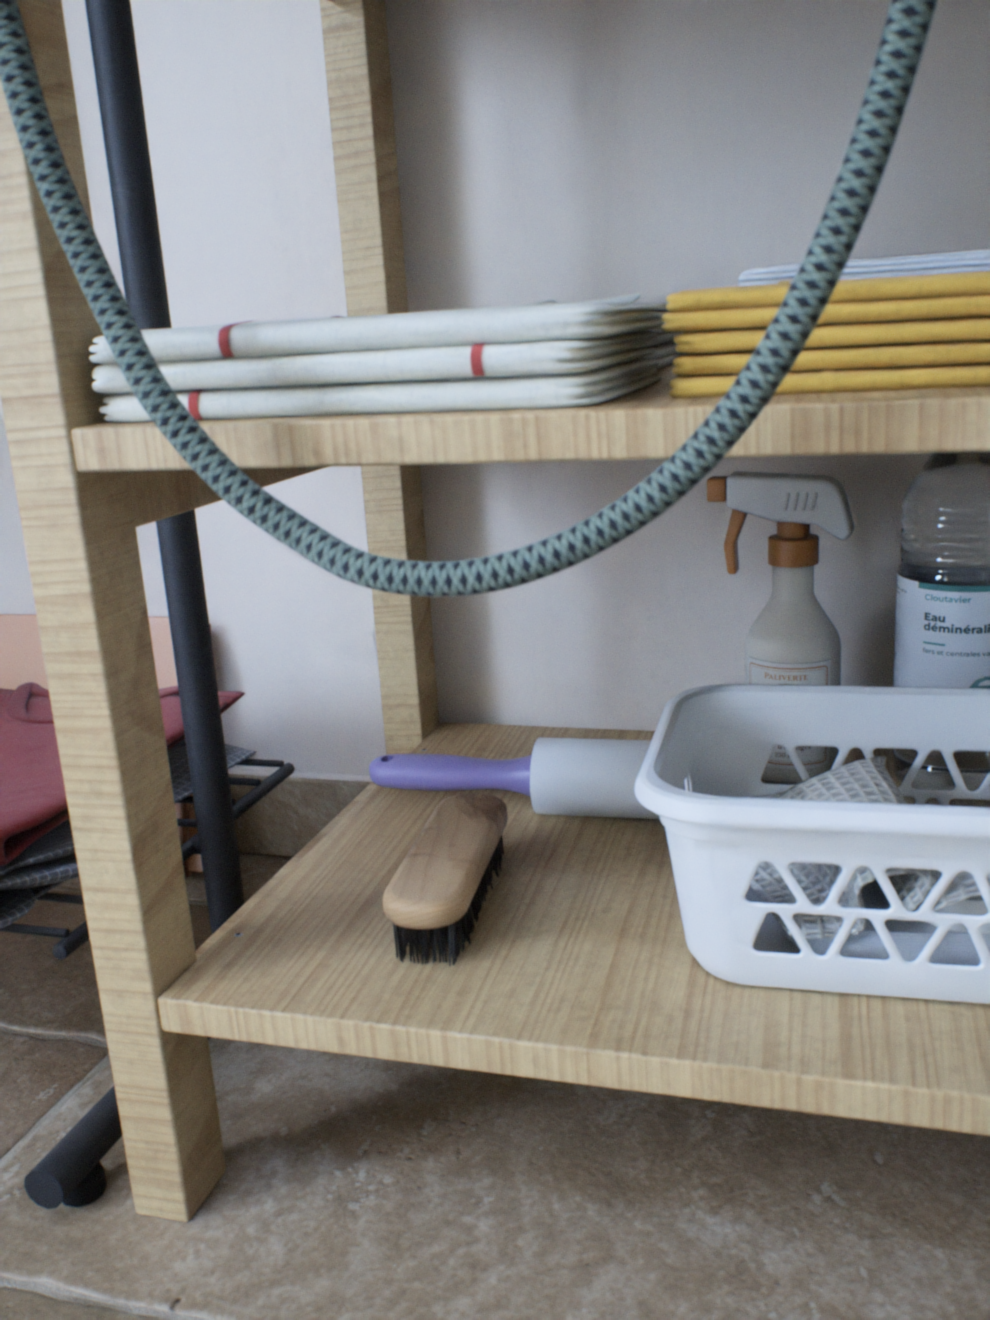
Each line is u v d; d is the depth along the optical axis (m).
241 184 0.975
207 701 0.802
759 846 0.573
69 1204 0.693
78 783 0.610
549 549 0.465
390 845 0.803
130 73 0.700
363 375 0.517
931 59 0.817
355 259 0.907
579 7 0.869
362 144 0.882
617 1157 0.707
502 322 0.493
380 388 0.524
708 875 0.587
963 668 0.793
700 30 0.851
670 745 0.649
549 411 0.492
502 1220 0.663
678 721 0.685
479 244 0.936
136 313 0.732
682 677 0.986
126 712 0.605
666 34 0.858
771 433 0.468
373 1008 0.613
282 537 0.500
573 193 0.906
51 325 0.543
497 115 0.905
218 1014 0.626
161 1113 0.656
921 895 0.581
